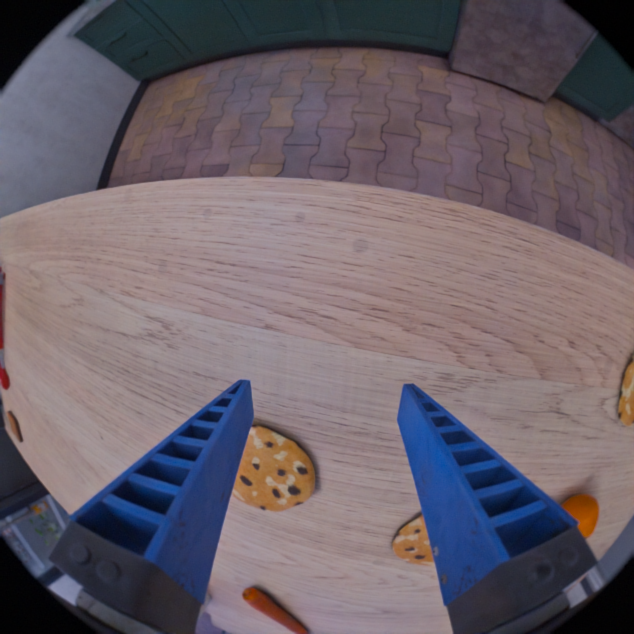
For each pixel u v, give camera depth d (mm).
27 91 395
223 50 979
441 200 165
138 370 215
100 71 798
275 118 1093
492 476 51
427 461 66
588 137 791
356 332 180
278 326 189
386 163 1023
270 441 182
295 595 205
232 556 214
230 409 76
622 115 506
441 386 171
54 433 272
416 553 168
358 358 180
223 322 196
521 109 873
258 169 1118
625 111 464
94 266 223
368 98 1013
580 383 150
